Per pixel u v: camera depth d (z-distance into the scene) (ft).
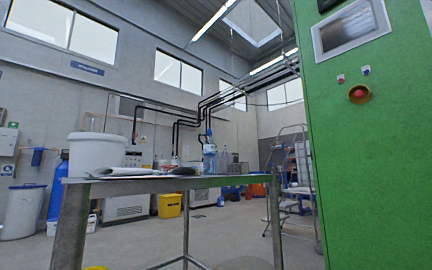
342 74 2.861
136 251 6.821
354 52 2.779
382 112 2.431
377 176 2.383
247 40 23.631
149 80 15.820
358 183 2.525
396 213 2.204
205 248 7.001
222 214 12.482
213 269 5.493
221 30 21.900
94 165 3.253
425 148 2.096
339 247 2.593
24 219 8.456
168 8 18.683
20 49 10.491
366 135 2.529
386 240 2.238
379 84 2.495
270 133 24.551
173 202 11.867
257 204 16.012
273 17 20.275
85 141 3.247
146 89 15.480
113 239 8.083
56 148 10.491
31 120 10.300
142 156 11.890
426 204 2.034
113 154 3.509
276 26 22.549
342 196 2.647
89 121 12.225
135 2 16.190
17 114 9.960
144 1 16.858
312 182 11.676
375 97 2.510
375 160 2.420
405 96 2.282
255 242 7.519
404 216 2.150
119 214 10.372
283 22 20.845
